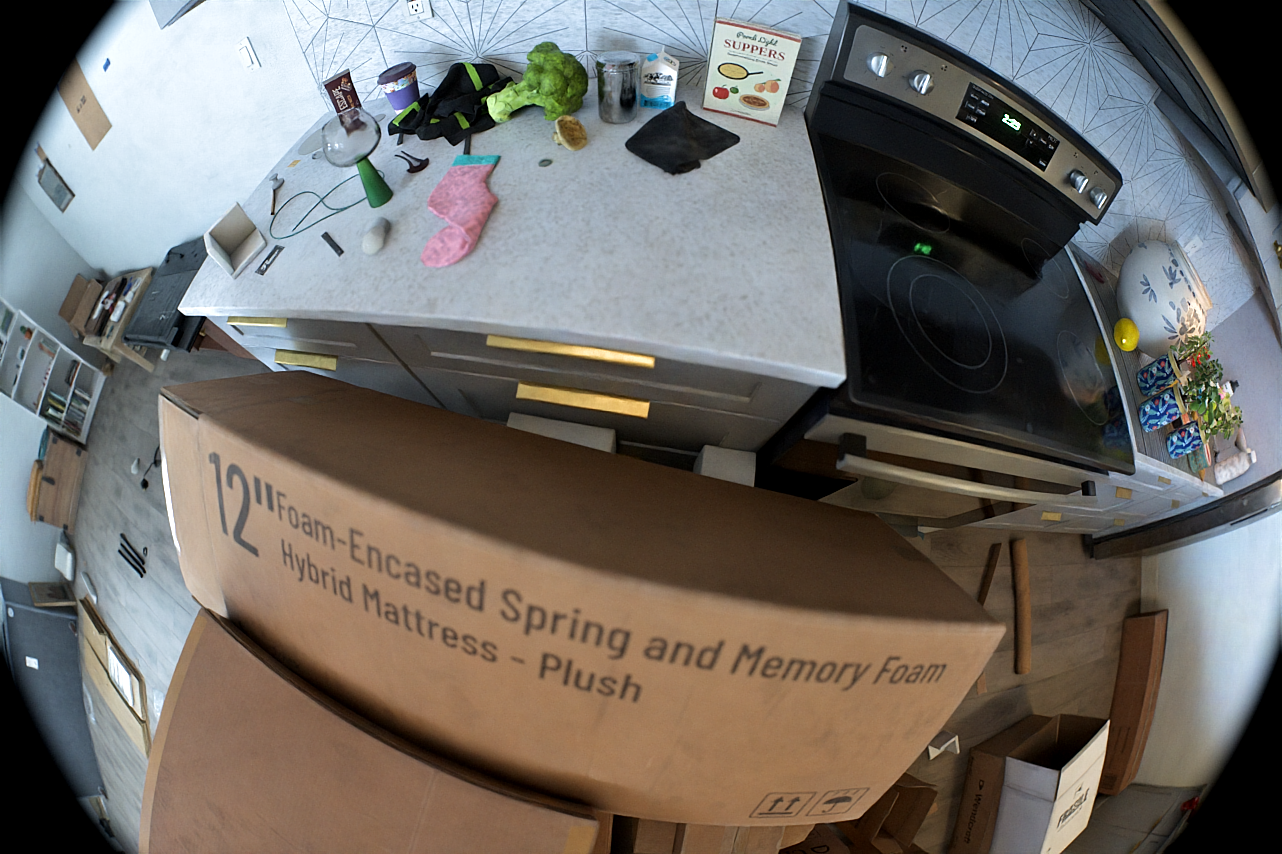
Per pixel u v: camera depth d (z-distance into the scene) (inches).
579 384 23.84
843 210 20.97
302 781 9.74
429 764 12.68
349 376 29.15
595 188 20.48
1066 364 18.48
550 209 19.81
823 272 19.00
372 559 12.72
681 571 13.32
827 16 17.37
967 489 19.33
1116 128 11.75
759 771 13.48
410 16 18.69
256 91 21.08
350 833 8.95
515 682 13.24
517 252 18.70
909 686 12.36
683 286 18.20
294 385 22.16
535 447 23.45
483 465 18.50
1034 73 13.32
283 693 12.20
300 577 13.34
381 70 23.48
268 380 21.24
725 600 12.10
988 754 33.46
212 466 12.90
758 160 22.17
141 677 30.17
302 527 12.88
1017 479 22.54
